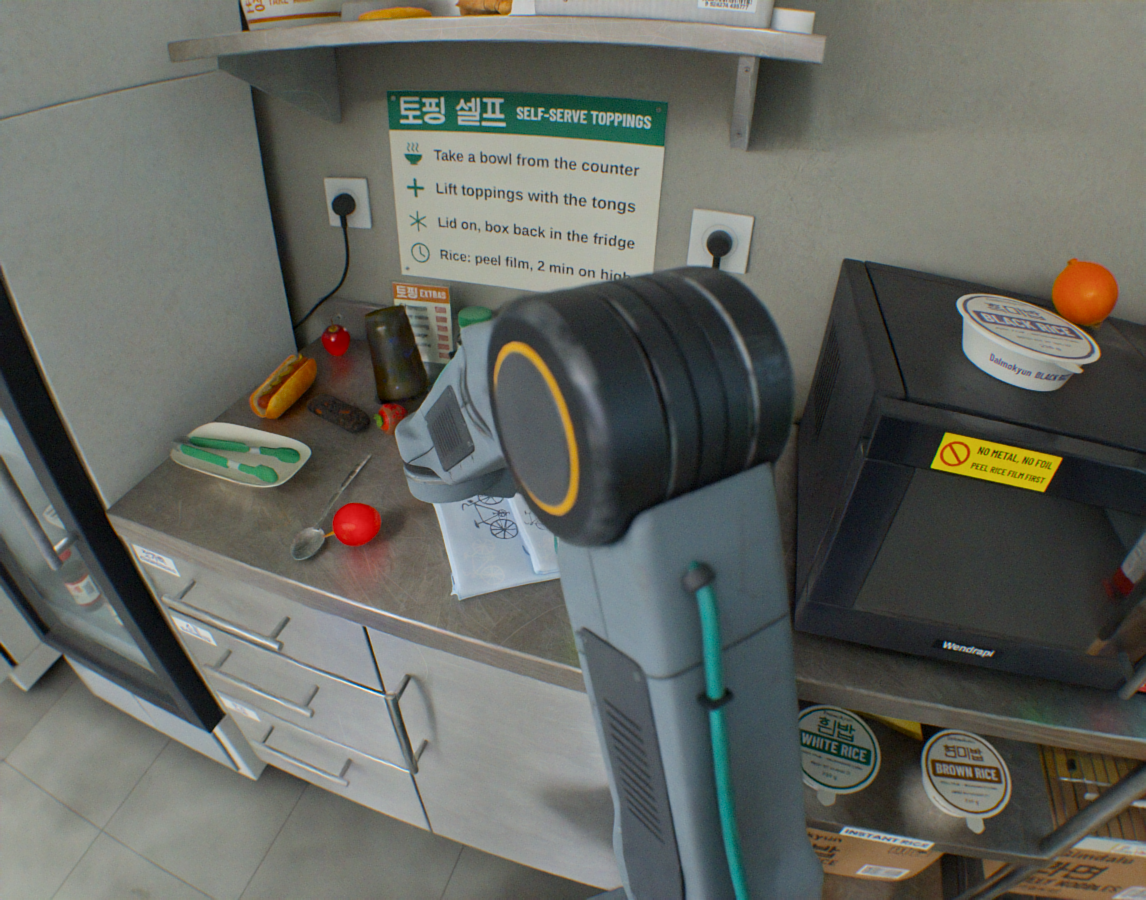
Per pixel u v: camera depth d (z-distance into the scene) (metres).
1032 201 0.723
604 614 0.264
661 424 0.209
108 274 0.763
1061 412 0.488
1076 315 0.636
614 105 0.834
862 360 0.577
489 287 1.068
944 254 0.805
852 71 0.715
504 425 0.262
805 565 0.666
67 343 0.724
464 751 0.845
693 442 0.218
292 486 0.840
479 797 0.935
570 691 0.669
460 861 1.225
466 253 1.039
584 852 0.952
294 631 0.797
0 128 0.563
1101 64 0.600
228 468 0.855
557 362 0.209
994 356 0.520
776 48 0.508
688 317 0.223
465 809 0.988
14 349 0.651
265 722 1.059
